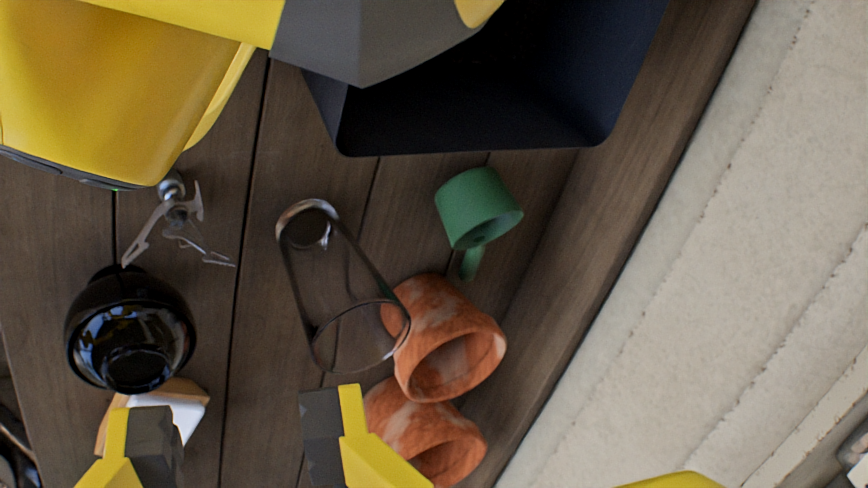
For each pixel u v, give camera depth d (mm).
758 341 660
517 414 964
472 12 141
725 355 695
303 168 656
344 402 164
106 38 190
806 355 600
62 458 771
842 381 355
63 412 722
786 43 599
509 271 904
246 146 612
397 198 735
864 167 542
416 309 785
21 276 585
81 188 560
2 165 510
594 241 805
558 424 949
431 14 129
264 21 133
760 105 621
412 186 733
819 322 586
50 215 562
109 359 565
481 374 832
